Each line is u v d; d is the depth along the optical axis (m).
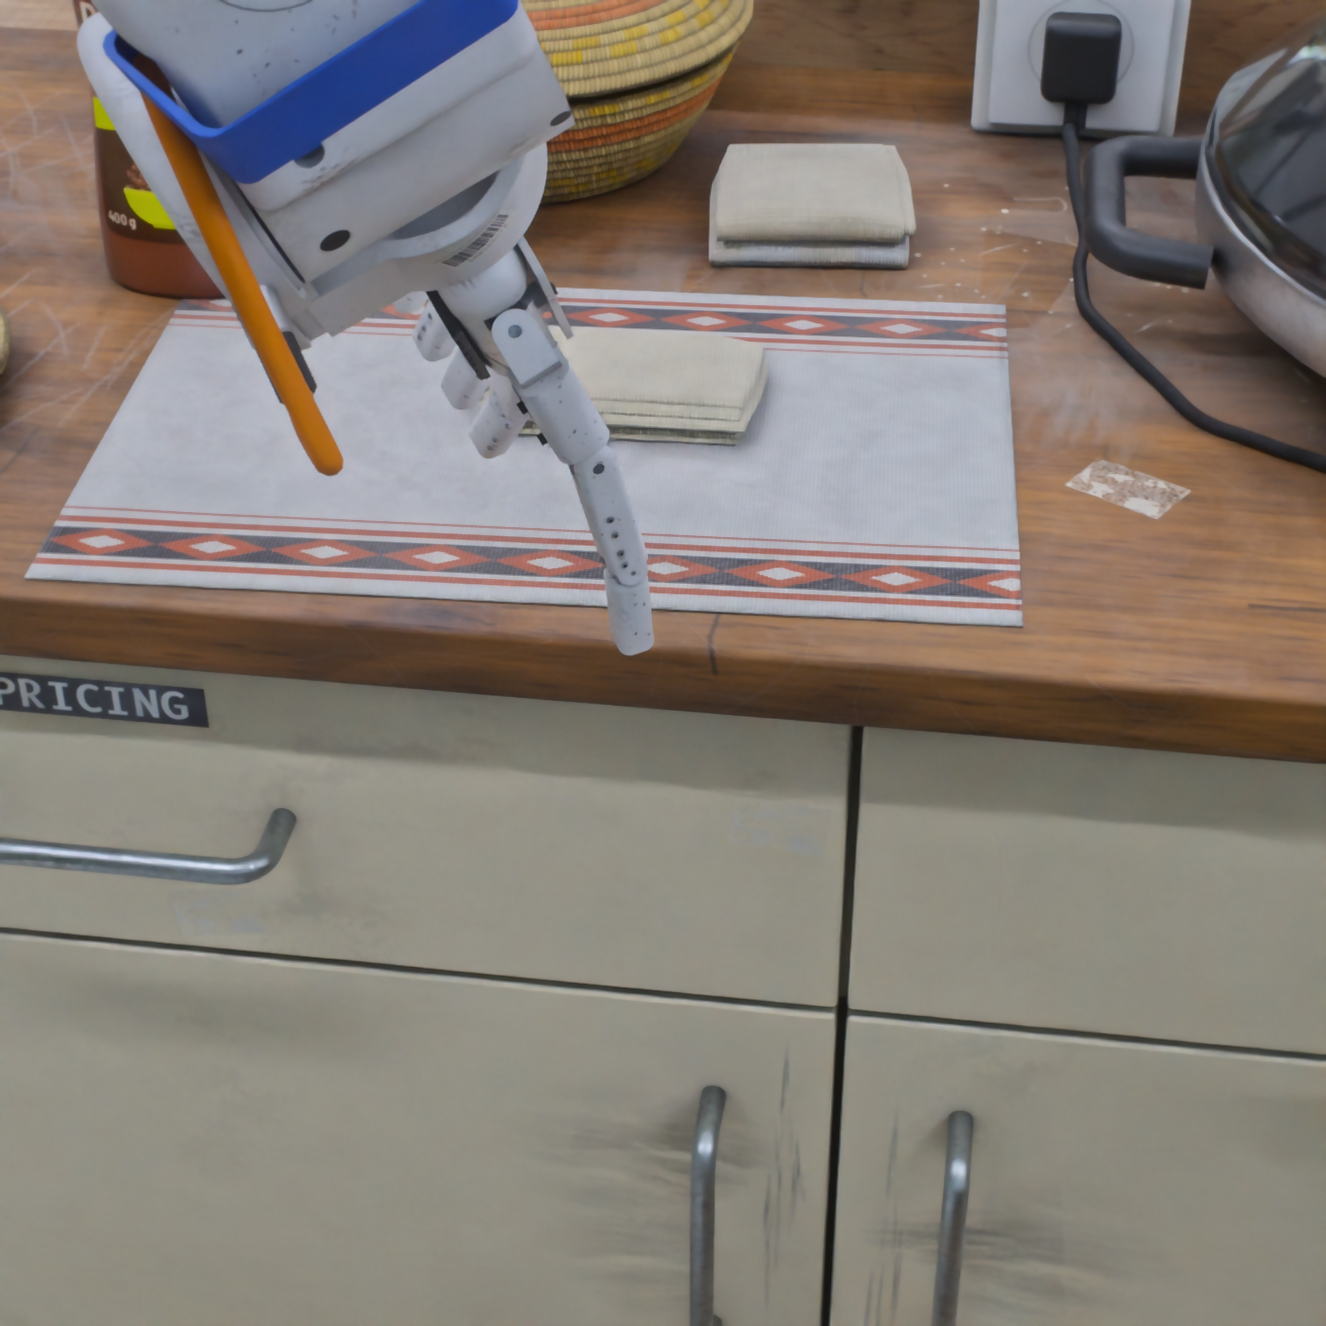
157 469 0.936
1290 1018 0.913
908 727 0.841
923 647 0.836
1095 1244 0.998
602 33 1.079
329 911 0.952
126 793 0.932
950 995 0.931
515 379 0.688
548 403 0.684
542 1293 1.065
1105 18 1.141
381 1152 1.028
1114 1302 1.016
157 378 0.996
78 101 1.244
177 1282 1.097
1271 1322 1.009
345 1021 0.986
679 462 0.940
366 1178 1.038
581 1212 1.031
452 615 0.853
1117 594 0.863
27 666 0.903
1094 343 1.021
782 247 1.073
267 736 0.905
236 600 0.862
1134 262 0.972
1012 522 0.902
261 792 0.922
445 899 0.940
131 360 1.011
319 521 0.904
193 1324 1.113
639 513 0.909
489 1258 1.057
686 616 0.852
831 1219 1.202
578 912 0.934
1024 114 1.187
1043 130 1.200
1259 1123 0.946
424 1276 1.070
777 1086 0.972
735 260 1.077
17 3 3.709
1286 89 0.974
